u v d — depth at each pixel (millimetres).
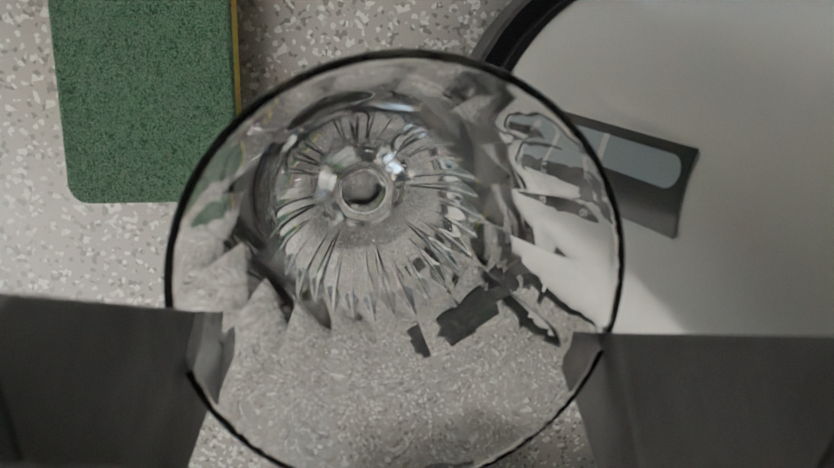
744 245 146
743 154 151
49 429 70
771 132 146
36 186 291
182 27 256
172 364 112
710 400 90
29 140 286
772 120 147
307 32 294
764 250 141
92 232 300
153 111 262
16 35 276
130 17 252
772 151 144
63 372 73
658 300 181
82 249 301
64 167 291
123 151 263
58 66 252
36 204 293
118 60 255
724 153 156
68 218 297
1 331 60
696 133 167
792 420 72
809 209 132
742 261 147
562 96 233
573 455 373
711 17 190
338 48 298
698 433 93
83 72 254
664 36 201
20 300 63
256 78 296
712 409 89
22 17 274
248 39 291
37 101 283
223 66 262
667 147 174
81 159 261
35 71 280
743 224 147
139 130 262
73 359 75
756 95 155
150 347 100
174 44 257
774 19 169
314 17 293
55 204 294
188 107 263
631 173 186
